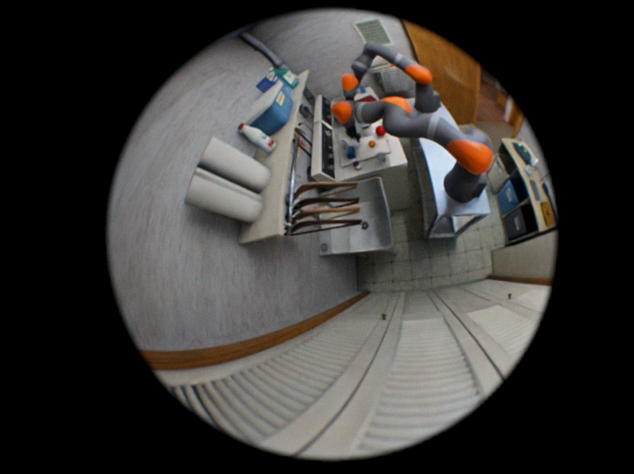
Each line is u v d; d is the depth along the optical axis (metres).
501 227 0.995
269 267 0.718
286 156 0.521
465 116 1.154
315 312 0.909
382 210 1.274
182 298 0.315
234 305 0.502
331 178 1.090
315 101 1.336
